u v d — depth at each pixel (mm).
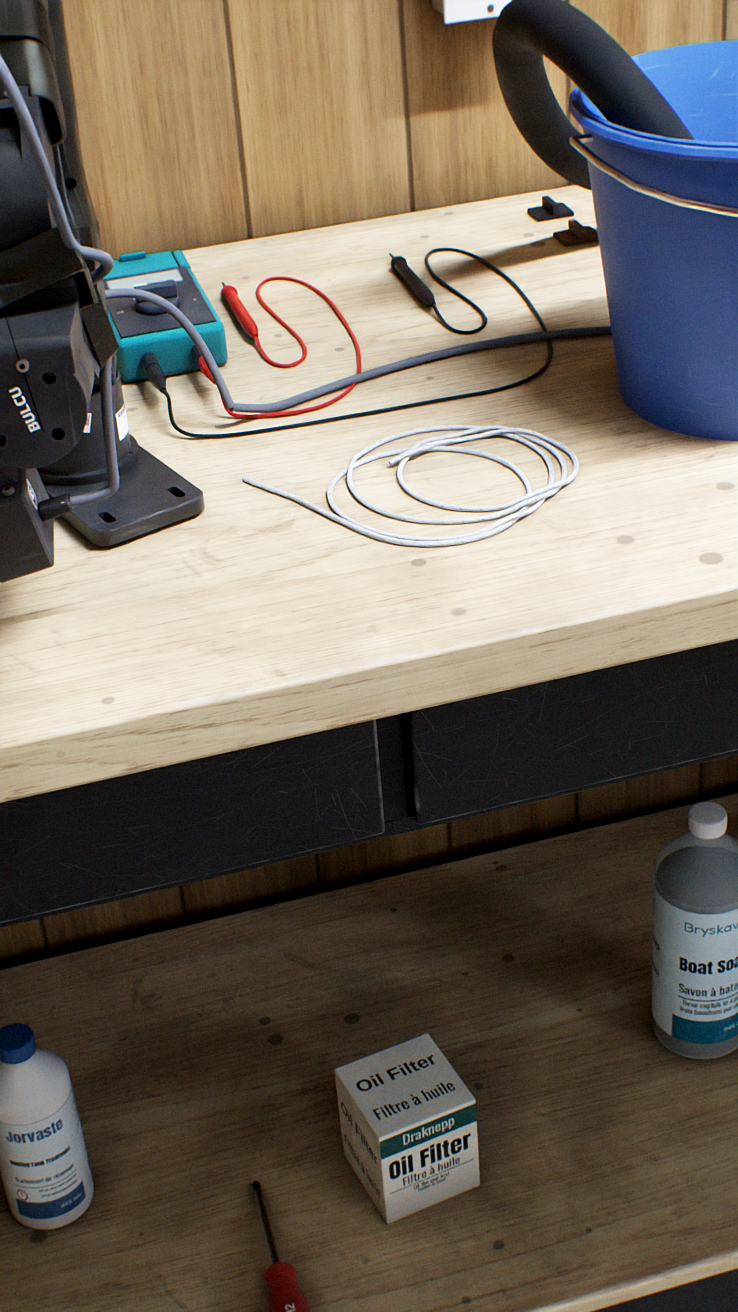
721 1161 1551
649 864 1873
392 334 1373
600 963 1759
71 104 1091
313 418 1266
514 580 1073
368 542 1121
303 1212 1537
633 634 1051
